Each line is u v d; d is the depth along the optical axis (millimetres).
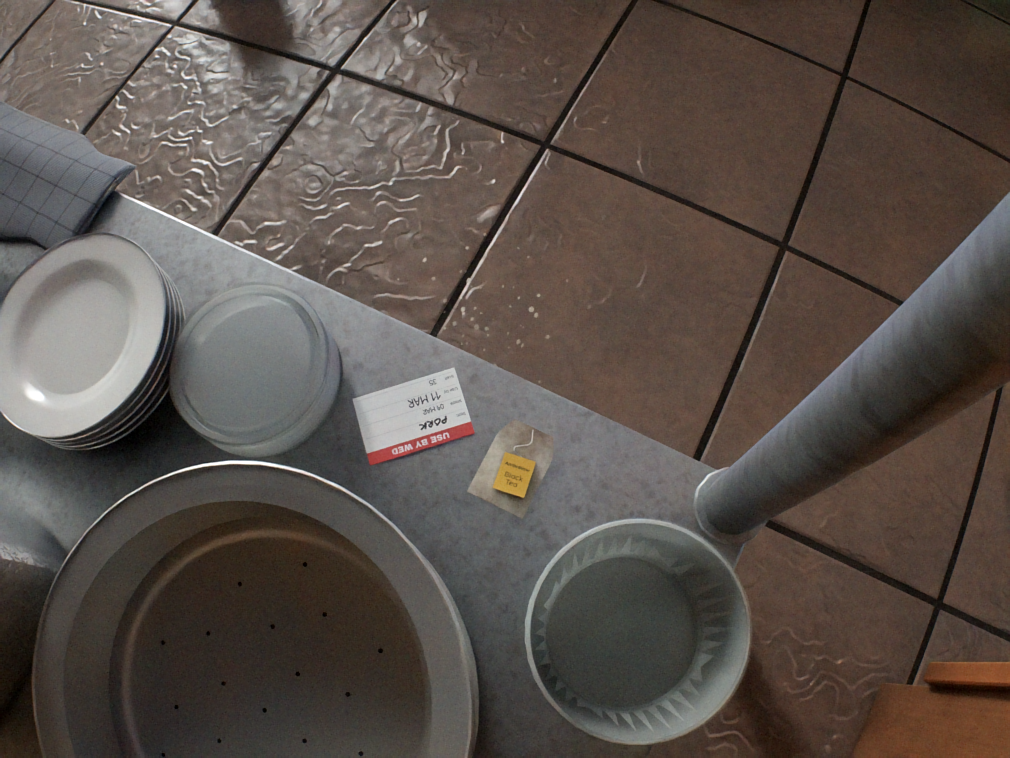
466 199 862
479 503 511
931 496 732
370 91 921
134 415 511
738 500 421
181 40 976
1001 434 748
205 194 883
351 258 844
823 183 854
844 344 789
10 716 470
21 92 973
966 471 738
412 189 870
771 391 776
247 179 887
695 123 886
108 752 435
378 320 556
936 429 754
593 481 512
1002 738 432
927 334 200
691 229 839
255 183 885
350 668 476
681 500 505
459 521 507
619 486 510
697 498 501
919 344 206
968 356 187
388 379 541
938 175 856
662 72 913
